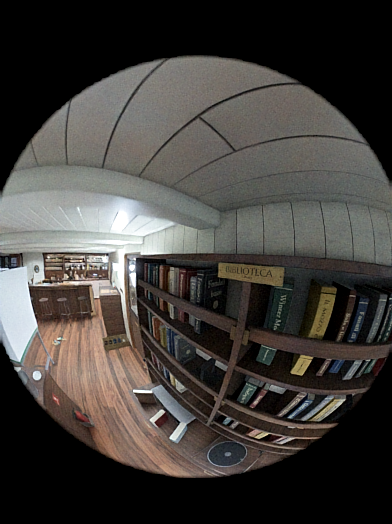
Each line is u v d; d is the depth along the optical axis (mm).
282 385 127
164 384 550
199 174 251
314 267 124
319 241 240
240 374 280
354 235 139
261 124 78
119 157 153
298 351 132
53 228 442
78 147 69
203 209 427
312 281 224
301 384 102
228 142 144
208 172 240
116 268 2009
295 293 291
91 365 1112
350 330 80
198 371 455
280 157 138
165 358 530
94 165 145
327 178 117
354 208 118
